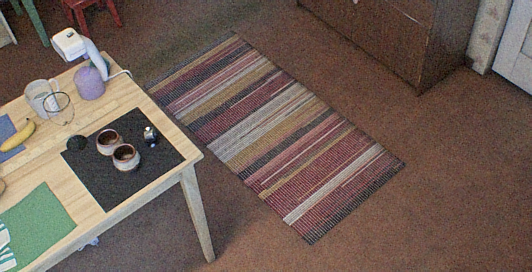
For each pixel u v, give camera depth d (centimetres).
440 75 316.8
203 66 336.8
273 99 319.1
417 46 290.5
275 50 342.1
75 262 268.4
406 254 261.7
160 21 362.5
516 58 305.2
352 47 340.1
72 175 201.0
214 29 355.5
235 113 314.7
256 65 335.0
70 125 214.3
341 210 276.0
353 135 301.7
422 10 274.1
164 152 204.5
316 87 323.3
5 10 374.2
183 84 329.3
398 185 283.2
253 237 270.9
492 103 309.9
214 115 314.7
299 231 270.8
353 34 327.7
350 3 314.7
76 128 212.6
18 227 189.9
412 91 317.8
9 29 348.7
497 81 318.7
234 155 298.3
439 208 274.5
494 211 272.0
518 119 302.7
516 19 291.9
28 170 203.3
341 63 333.0
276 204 279.9
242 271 261.2
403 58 304.2
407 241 265.4
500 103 309.6
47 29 363.9
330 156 294.7
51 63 345.9
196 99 322.2
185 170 208.0
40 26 342.5
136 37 355.2
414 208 275.3
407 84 321.0
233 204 282.0
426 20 275.6
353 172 288.3
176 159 202.5
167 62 341.1
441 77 319.3
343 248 265.1
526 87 310.3
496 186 279.8
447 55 307.3
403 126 304.1
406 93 317.2
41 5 377.9
